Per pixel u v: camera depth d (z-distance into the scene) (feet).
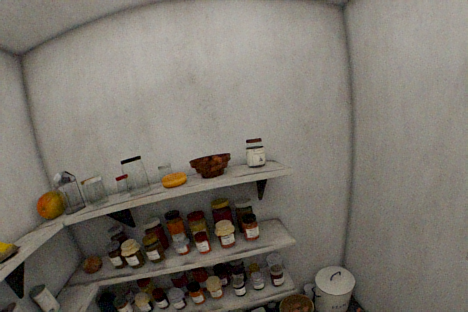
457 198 1.482
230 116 2.418
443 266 1.753
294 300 4.057
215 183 1.992
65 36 1.178
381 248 2.888
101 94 1.764
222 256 2.417
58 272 1.891
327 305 3.440
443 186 1.629
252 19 1.870
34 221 1.586
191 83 2.091
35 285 1.411
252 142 2.253
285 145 2.791
